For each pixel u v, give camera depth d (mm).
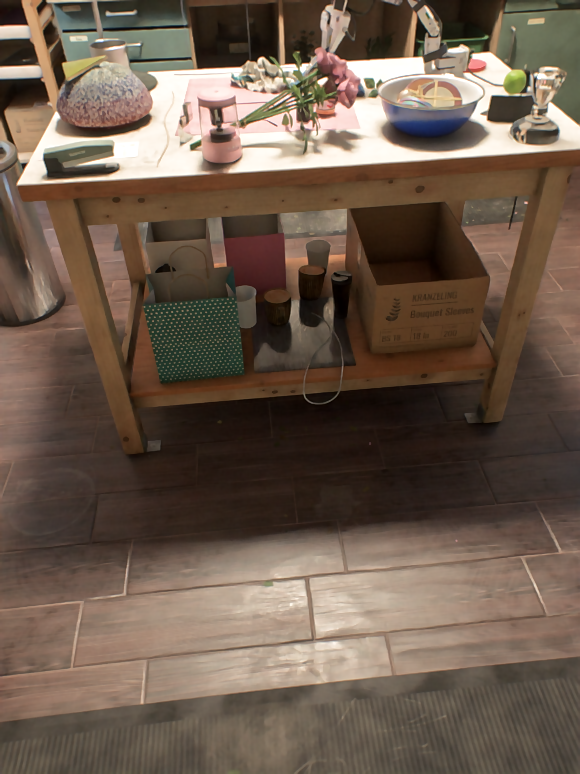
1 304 2355
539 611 1503
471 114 1398
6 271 2267
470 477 1811
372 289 1746
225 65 3210
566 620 1486
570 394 2062
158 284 1729
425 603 1524
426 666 1412
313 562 1615
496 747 1285
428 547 1640
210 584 1576
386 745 1291
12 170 2126
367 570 1596
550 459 1856
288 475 1833
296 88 1325
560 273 2608
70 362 2249
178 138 1462
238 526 1703
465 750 1282
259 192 1412
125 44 1682
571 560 1604
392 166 1339
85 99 1446
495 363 1805
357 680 1391
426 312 1764
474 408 2023
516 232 2874
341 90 1346
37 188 1297
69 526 1718
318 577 1582
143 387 1762
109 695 1383
